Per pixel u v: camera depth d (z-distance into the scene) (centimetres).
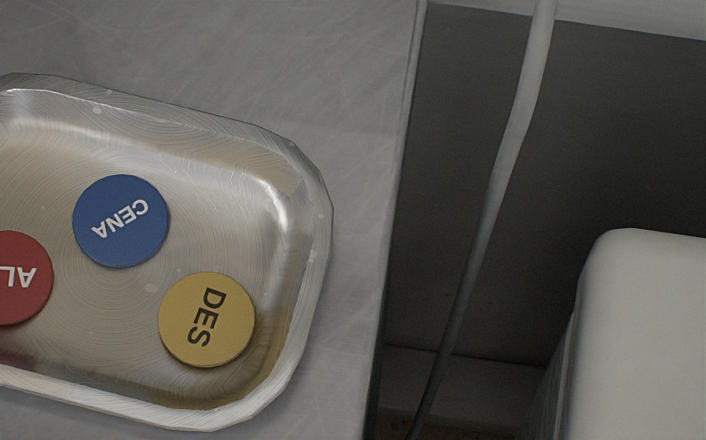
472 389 151.8
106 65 67.9
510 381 152.0
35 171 66.5
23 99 65.9
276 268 65.4
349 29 68.4
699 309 69.7
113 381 63.8
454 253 126.7
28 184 66.4
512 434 154.3
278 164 65.2
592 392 69.0
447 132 105.2
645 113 98.1
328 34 68.3
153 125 65.5
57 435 64.2
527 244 122.4
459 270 130.3
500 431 153.9
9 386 62.7
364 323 65.3
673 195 109.4
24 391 62.8
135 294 65.3
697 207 110.7
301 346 63.1
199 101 67.6
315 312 65.4
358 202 66.5
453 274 131.4
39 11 68.5
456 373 152.2
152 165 66.5
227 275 65.5
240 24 68.4
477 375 152.2
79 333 64.9
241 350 64.4
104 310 65.1
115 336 64.9
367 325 65.3
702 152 102.2
